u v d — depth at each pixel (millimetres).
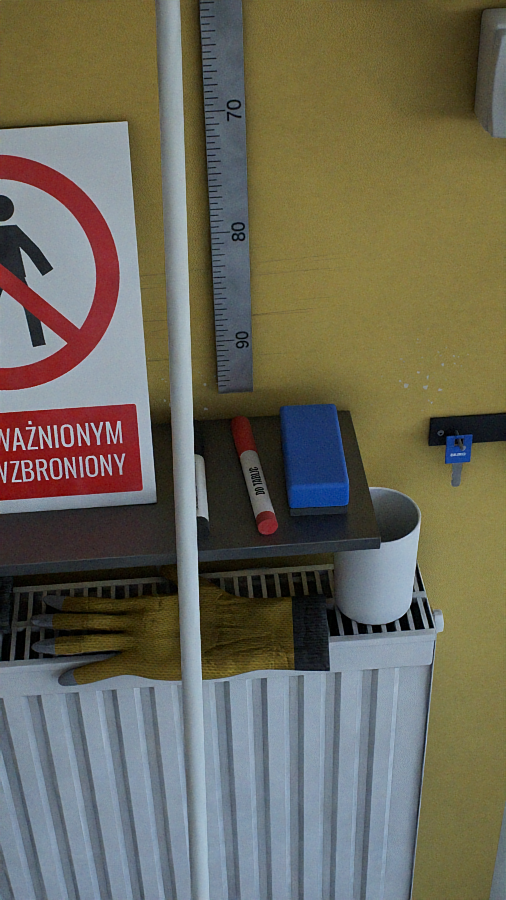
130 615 1122
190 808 1066
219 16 898
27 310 979
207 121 945
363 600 1106
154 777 1215
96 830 1258
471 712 1391
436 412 1137
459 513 1212
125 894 1319
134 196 986
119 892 1316
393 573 1086
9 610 1151
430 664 1148
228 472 1062
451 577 1263
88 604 1136
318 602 1129
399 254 1036
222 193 982
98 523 1016
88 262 971
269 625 1116
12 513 1028
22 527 1014
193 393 1104
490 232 1030
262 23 912
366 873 1331
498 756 1442
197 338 1070
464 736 1415
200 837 1077
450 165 991
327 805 1263
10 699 1125
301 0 904
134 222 964
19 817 1237
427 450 1163
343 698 1159
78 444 1013
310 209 1005
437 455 1167
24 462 1015
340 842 1293
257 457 1056
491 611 1297
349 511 1019
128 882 1313
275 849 1291
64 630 1122
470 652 1332
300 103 951
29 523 1018
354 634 1118
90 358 993
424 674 1156
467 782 1466
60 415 1005
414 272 1048
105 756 1182
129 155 949
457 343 1094
